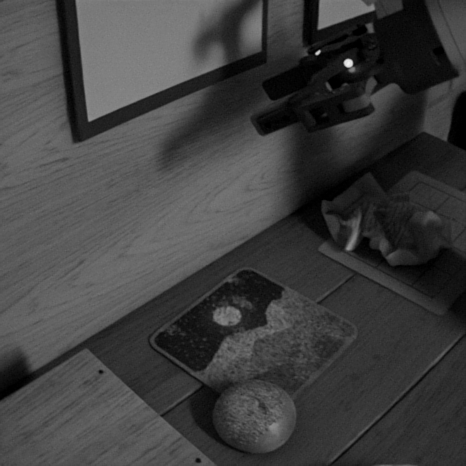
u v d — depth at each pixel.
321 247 0.846
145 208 0.702
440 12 0.495
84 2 0.517
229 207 0.802
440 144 1.047
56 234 0.630
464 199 0.928
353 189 0.873
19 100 0.533
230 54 0.664
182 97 0.647
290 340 0.725
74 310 0.694
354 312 0.763
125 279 0.729
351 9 0.769
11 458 0.478
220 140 0.736
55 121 0.570
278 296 0.778
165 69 0.614
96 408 0.519
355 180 0.965
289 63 0.758
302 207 0.914
